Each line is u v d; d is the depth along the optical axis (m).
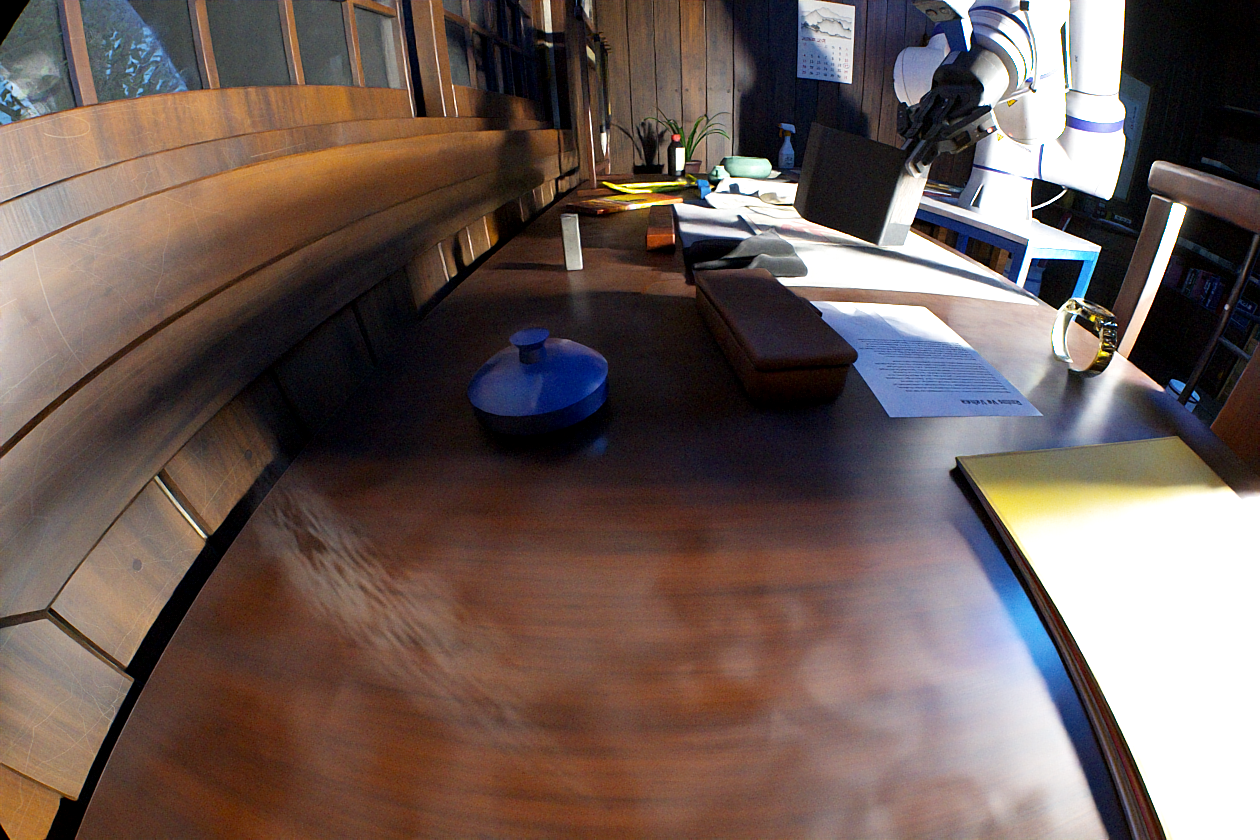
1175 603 0.107
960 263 0.500
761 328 0.249
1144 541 0.135
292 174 0.208
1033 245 0.644
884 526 0.171
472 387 0.228
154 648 0.130
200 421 0.164
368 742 0.107
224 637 0.128
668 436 0.226
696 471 0.204
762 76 1.756
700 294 0.330
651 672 0.130
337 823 0.085
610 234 0.602
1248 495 0.144
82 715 0.075
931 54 0.418
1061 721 0.094
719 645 0.137
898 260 0.488
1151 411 0.226
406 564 0.165
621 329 0.332
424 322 0.375
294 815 0.083
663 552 0.169
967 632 0.128
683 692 0.124
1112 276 1.778
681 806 0.097
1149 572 0.122
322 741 0.104
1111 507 0.154
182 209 0.135
